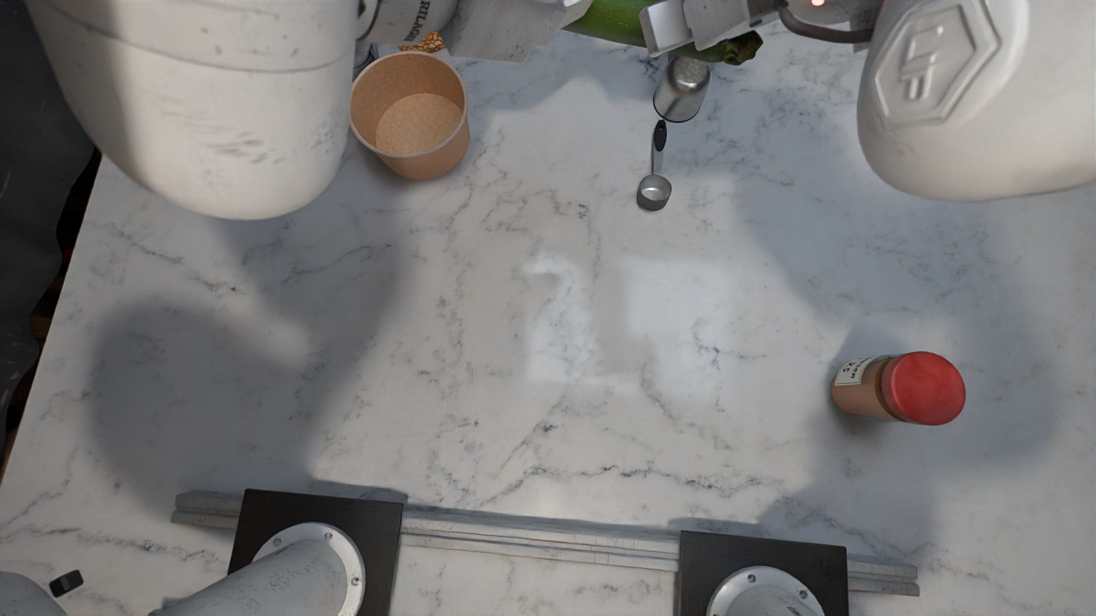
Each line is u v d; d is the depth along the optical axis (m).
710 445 0.552
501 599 0.520
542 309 0.585
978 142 0.116
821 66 0.652
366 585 0.490
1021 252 0.597
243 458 0.552
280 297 0.590
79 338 0.581
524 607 0.518
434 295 0.590
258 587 0.375
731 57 0.314
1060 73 0.102
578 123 0.637
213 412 0.562
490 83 0.650
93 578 0.527
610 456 0.550
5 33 0.525
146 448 0.555
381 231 0.607
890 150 0.137
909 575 0.495
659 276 0.593
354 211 0.613
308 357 0.575
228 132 0.123
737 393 0.563
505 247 0.602
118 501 0.543
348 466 0.549
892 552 0.527
